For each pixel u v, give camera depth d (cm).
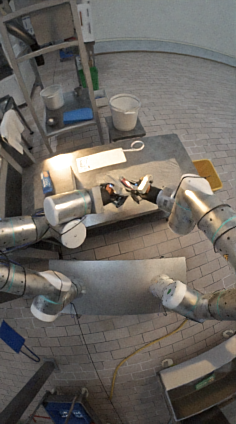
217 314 35.5
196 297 50.8
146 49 313.6
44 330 125.8
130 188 74.3
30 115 219.5
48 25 57.4
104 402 95.4
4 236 40.3
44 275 50.9
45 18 50.2
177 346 121.5
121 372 112.3
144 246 154.6
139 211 86.8
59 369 110.5
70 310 84.7
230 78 298.7
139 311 85.2
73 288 73.7
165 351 120.2
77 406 72.1
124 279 91.3
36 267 146.6
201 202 39.0
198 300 49.6
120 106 129.8
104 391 102.2
